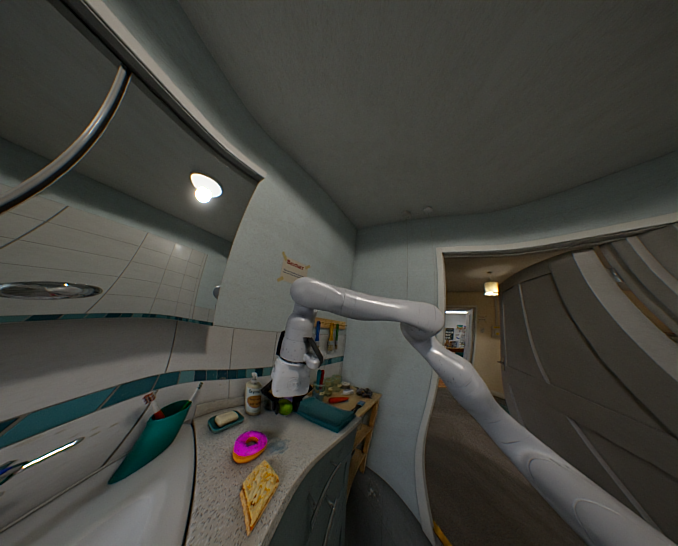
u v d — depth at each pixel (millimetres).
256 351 735
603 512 229
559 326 867
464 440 1349
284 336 377
